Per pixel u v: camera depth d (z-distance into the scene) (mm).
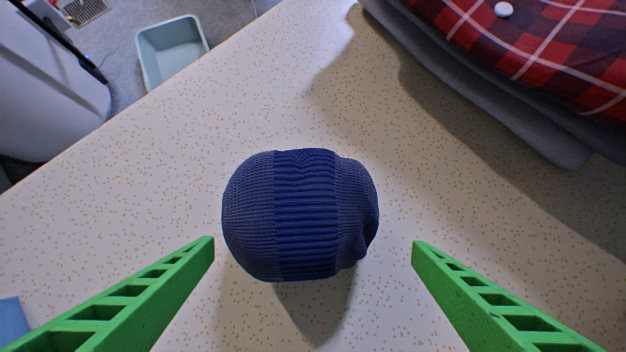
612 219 173
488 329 58
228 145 192
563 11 134
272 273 122
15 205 182
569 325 156
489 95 181
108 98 1195
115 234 175
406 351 154
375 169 185
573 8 133
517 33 134
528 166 184
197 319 160
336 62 211
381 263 168
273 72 209
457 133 192
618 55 116
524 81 135
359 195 126
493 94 180
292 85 205
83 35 1350
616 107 120
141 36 1212
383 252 170
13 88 840
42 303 164
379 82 205
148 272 73
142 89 1255
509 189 180
